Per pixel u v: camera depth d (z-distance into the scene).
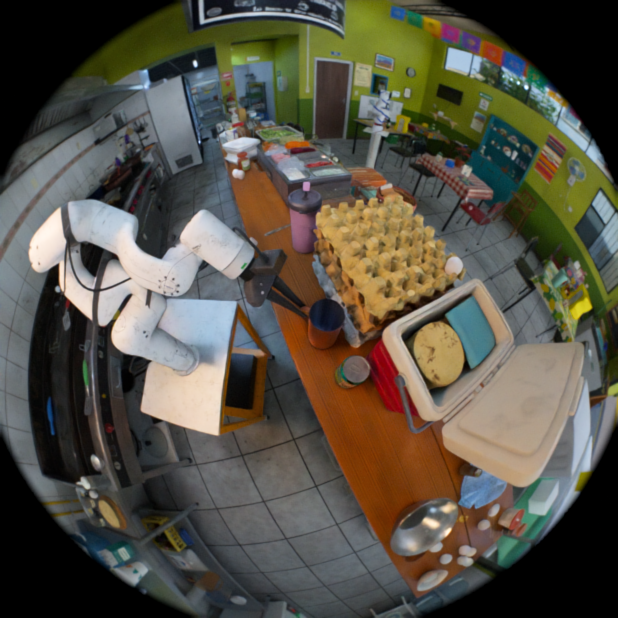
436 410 0.265
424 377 0.315
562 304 0.860
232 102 2.156
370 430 0.448
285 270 0.674
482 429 0.180
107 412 0.575
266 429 1.236
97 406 0.503
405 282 0.394
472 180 1.672
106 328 0.799
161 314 0.411
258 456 1.139
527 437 0.106
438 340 0.341
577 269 1.176
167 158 2.656
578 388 0.075
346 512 0.922
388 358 0.365
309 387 0.505
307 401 1.336
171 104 1.763
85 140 0.766
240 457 1.127
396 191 0.860
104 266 0.296
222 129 1.547
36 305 0.496
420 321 0.366
